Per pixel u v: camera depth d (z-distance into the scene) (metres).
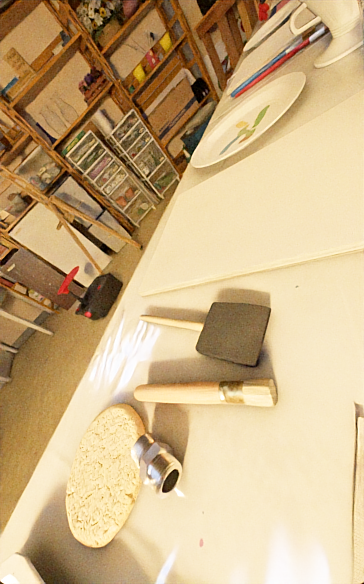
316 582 0.094
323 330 0.145
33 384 2.028
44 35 2.032
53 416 1.551
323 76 0.351
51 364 2.040
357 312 0.140
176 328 0.232
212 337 0.182
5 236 2.158
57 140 2.091
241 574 0.109
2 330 2.708
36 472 0.238
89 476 0.182
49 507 0.201
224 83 2.631
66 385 1.678
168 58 2.537
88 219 1.974
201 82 2.591
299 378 0.138
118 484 0.163
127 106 2.340
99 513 0.160
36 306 2.714
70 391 1.600
